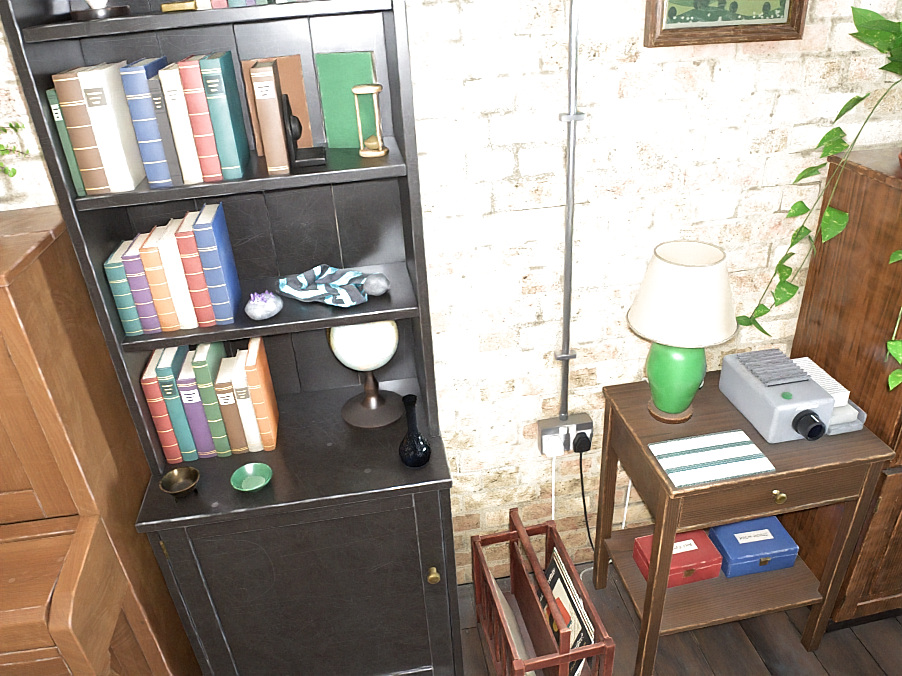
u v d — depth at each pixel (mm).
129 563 1402
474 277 1607
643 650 1682
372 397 1534
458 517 1964
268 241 1467
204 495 1344
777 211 1658
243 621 1495
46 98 1062
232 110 1159
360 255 1516
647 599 1612
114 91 1110
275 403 1551
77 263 1338
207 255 1240
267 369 1501
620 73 1434
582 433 1811
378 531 1429
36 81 1031
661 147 1528
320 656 1591
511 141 1468
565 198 1550
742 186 1608
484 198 1519
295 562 1434
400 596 1535
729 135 1539
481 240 1563
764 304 1781
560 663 1502
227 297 1289
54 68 1103
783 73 1490
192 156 1140
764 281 1744
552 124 1463
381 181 1445
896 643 1814
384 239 1508
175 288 1260
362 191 1448
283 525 1369
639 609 1727
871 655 1791
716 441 1518
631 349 1780
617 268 1659
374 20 1292
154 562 1548
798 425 1440
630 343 1770
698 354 1503
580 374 1791
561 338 1728
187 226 1254
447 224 1531
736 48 1448
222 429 1420
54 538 1263
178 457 1435
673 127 1509
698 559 1766
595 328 1728
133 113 1094
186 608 1439
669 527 1472
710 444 1510
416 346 1559
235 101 1201
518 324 1689
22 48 998
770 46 1453
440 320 1646
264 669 1583
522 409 1814
